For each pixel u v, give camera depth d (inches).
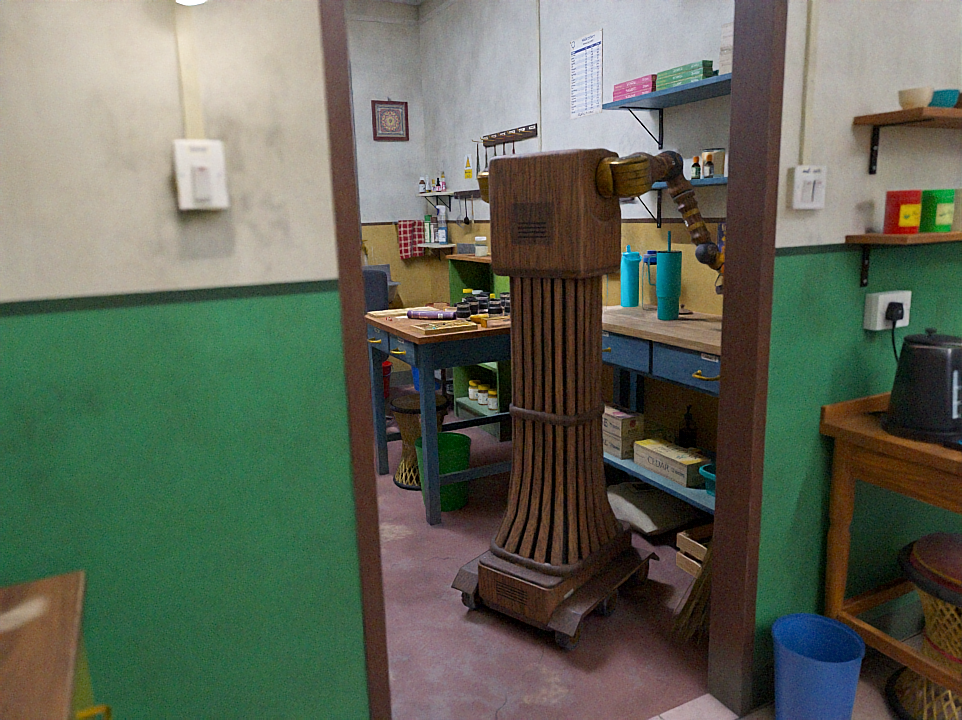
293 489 44.90
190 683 43.98
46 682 28.72
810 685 62.64
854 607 71.85
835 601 69.98
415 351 109.96
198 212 39.65
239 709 45.74
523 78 148.51
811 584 71.40
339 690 48.85
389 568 100.80
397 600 92.36
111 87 36.75
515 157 78.73
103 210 37.52
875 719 68.57
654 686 74.27
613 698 72.64
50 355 37.53
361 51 187.52
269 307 42.31
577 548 83.02
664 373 93.43
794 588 70.23
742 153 60.69
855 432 64.24
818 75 59.83
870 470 65.03
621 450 107.63
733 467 66.03
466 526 113.55
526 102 148.58
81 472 39.17
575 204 74.89
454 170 184.27
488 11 158.38
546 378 82.07
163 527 41.66
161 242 39.05
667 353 92.42
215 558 43.38
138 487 40.65
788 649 63.35
